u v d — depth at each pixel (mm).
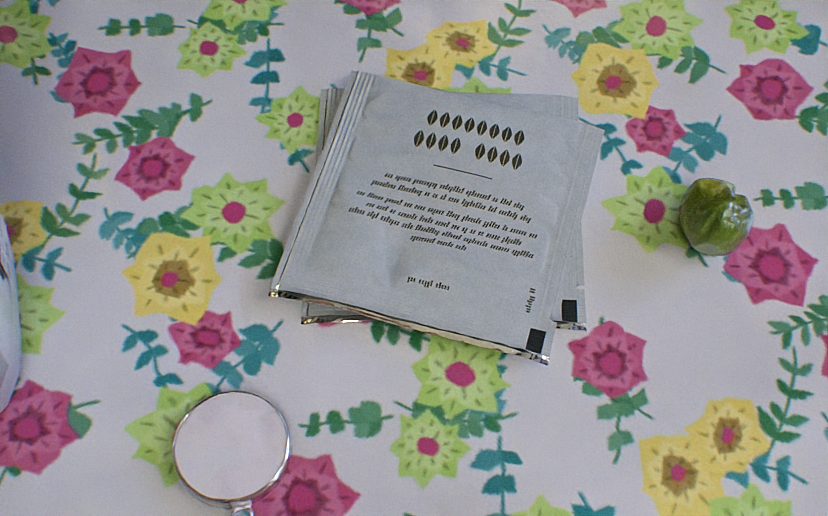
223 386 302
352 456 294
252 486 285
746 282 319
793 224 328
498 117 334
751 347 309
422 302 308
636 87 349
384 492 289
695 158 338
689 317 314
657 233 326
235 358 306
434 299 308
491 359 307
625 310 314
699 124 343
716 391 302
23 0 358
